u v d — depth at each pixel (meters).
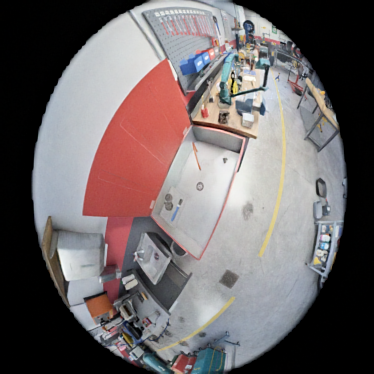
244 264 1.009
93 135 0.242
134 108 0.312
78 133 0.166
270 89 1.327
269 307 0.495
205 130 0.763
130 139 0.371
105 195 0.329
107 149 0.277
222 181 0.779
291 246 0.697
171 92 0.449
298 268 0.475
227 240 1.223
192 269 1.302
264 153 1.239
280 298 0.456
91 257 0.243
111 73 0.168
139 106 0.330
